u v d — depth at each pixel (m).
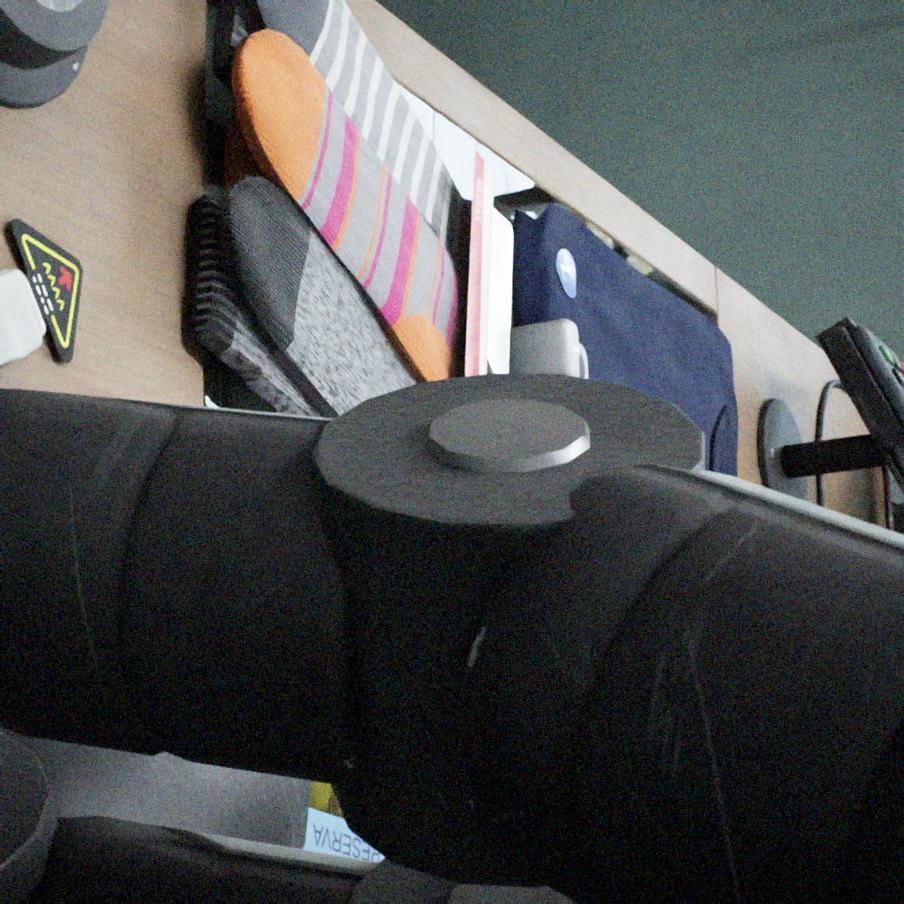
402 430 0.081
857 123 2.199
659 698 0.066
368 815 0.081
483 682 0.071
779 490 1.344
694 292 1.262
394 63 0.932
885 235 2.157
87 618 0.080
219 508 0.079
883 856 0.060
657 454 0.077
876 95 2.195
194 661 0.079
